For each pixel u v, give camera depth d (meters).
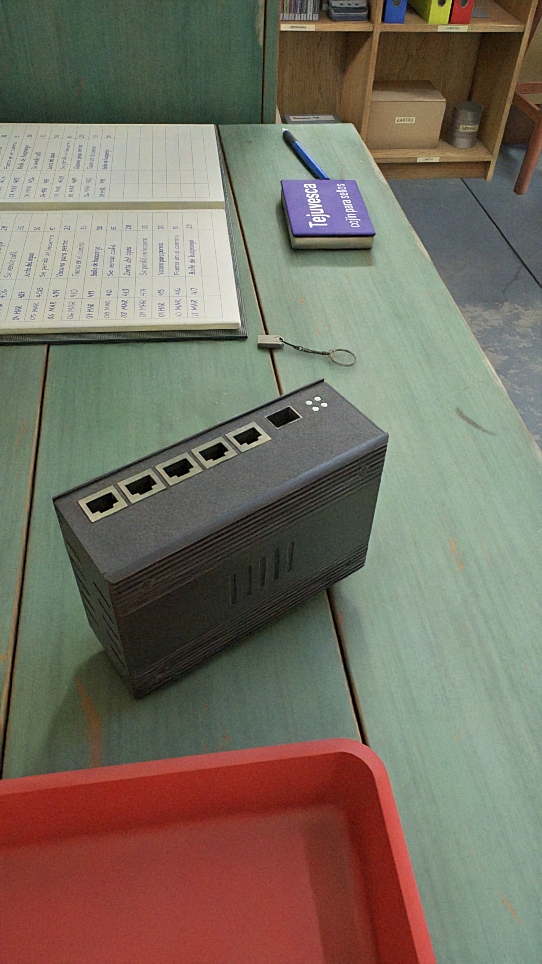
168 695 0.356
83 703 0.351
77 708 0.350
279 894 0.296
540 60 2.590
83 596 0.345
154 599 0.298
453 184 2.515
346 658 0.375
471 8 2.167
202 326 0.561
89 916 0.288
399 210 0.729
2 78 0.825
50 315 0.557
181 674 0.352
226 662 0.370
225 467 0.316
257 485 0.309
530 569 0.421
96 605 0.322
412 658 0.377
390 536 0.433
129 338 0.554
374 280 0.634
